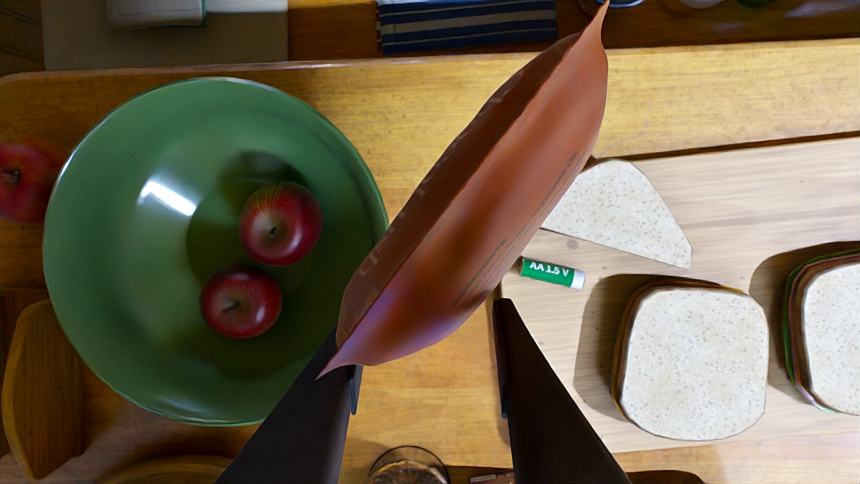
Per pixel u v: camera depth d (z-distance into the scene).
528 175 0.131
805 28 0.838
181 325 0.555
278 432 0.132
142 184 0.542
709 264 0.549
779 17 0.838
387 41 0.839
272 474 0.121
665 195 0.545
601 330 0.555
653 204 0.514
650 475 0.579
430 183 0.135
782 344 0.552
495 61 0.557
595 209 0.515
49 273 0.485
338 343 0.129
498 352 0.161
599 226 0.516
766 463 0.576
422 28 0.836
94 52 0.839
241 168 0.556
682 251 0.516
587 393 0.559
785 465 0.575
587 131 0.140
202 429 0.587
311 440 0.130
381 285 0.126
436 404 0.580
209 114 0.521
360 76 0.561
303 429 0.132
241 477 0.121
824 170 0.541
